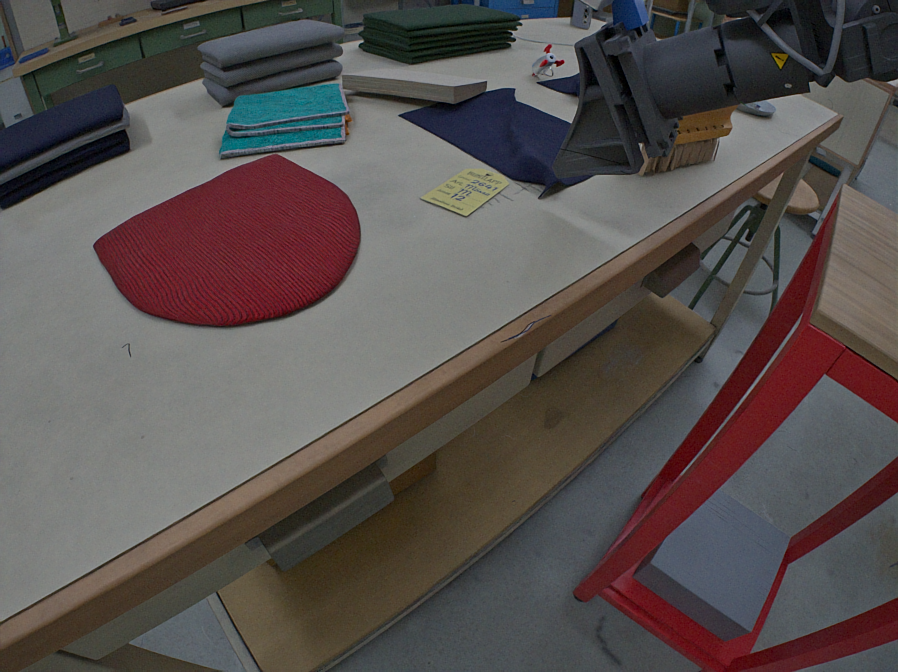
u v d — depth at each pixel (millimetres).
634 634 895
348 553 867
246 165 450
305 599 796
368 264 356
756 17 209
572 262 366
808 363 347
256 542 311
